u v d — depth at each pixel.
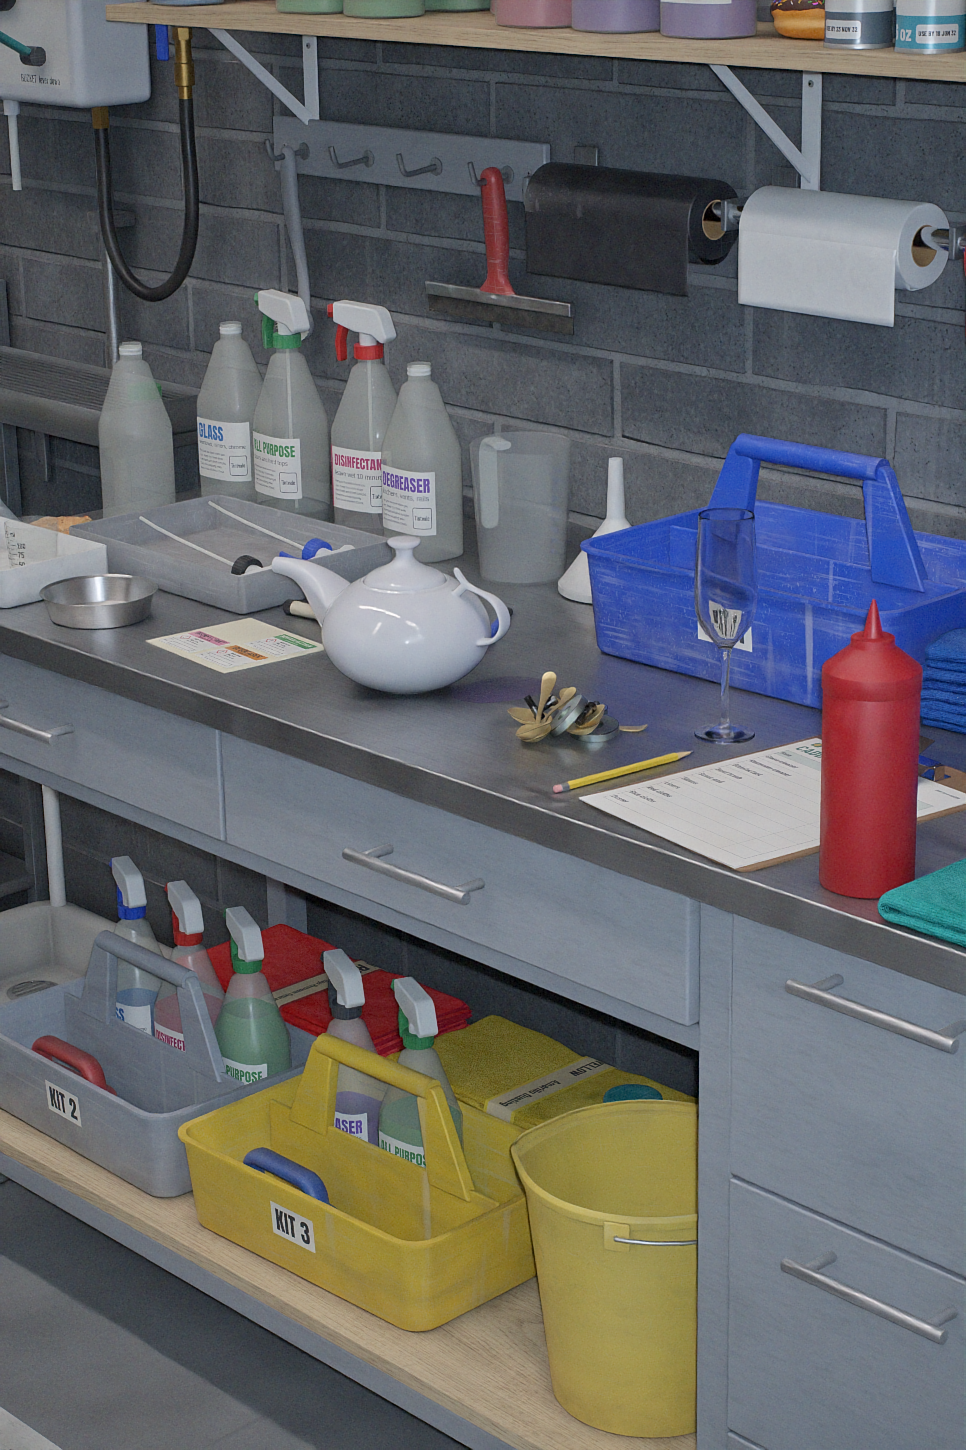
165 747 2.942
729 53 2.713
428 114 3.401
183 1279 3.214
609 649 2.926
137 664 2.935
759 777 2.549
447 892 2.579
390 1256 2.976
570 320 3.256
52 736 3.027
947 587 2.751
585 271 3.086
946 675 2.664
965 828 2.426
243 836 2.874
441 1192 3.100
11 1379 3.304
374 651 2.759
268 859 2.852
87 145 3.933
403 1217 3.159
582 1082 3.373
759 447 2.870
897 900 2.213
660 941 2.446
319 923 3.941
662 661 2.876
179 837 2.988
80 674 2.994
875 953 2.233
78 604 3.152
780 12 2.743
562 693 2.764
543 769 2.594
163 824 3.005
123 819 4.252
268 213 3.674
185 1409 3.235
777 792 2.511
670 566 2.826
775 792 2.511
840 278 2.819
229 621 3.082
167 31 3.631
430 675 2.772
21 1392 3.276
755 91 3.014
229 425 3.545
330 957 3.255
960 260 2.864
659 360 3.213
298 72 3.562
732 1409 2.515
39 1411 3.237
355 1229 3.007
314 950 3.770
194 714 2.854
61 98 3.736
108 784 3.039
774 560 2.902
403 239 3.490
